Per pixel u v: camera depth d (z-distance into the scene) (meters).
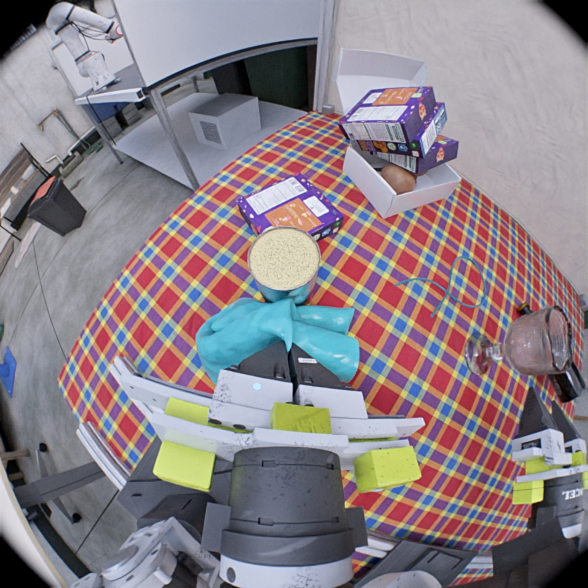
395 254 0.343
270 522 0.052
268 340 0.200
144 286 0.315
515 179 0.320
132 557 0.053
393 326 0.303
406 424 0.122
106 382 0.259
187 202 0.374
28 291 1.056
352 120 0.273
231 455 0.090
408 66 0.246
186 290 0.315
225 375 0.109
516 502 0.068
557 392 0.197
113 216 1.284
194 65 0.457
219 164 1.117
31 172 1.053
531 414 0.108
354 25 0.238
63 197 0.996
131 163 1.511
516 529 0.142
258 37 0.508
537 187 0.286
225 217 0.360
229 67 1.355
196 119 1.001
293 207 0.323
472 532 0.169
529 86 0.137
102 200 1.356
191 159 1.146
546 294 0.331
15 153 0.789
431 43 0.198
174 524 0.113
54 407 0.788
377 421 0.108
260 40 0.528
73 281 1.099
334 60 0.351
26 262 1.160
